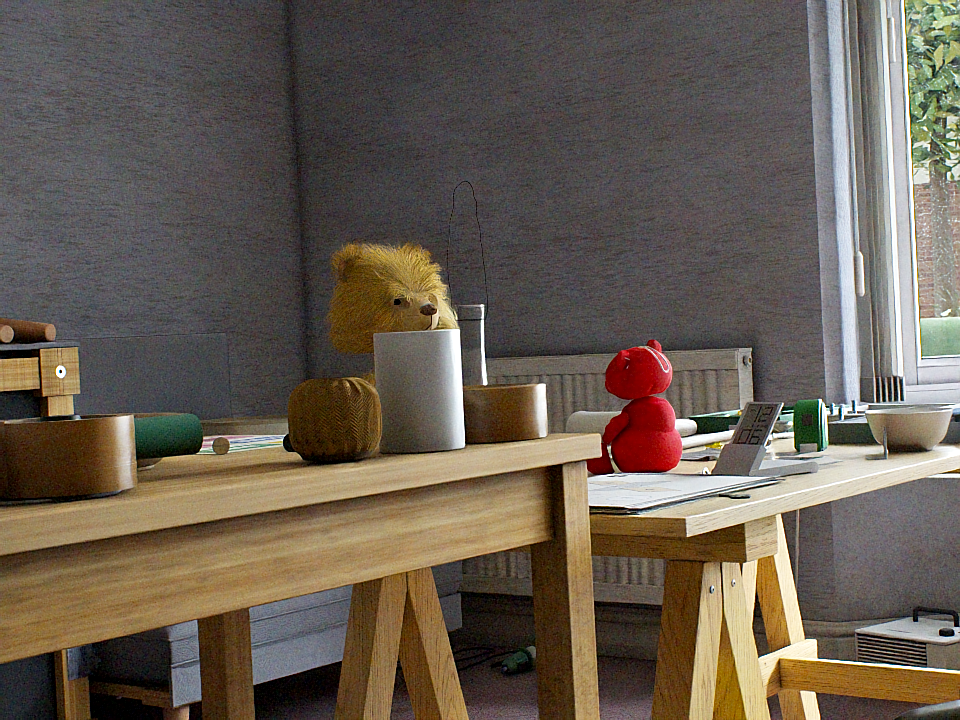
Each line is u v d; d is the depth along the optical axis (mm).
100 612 1067
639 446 1954
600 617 4142
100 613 1067
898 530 3787
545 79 4193
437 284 1921
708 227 3928
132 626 1088
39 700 3152
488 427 1433
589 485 1782
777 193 3814
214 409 3974
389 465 1264
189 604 1128
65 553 1047
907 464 1925
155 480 1215
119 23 4229
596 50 4097
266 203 4626
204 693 1755
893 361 3779
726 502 1621
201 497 1111
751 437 1870
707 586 1672
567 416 4079
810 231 3768
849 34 3788
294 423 1292
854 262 3722
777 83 3802
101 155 4170
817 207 3758
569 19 4141
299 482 1186
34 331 3197
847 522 3771
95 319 4138
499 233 4302
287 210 4692
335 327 1892
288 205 4695
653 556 1703
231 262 4513
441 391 1358
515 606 4304
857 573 3775
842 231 3857
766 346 3848
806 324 3784
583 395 4054
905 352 3933
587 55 4114
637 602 3978
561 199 4180
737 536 1643
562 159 4172
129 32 4255
